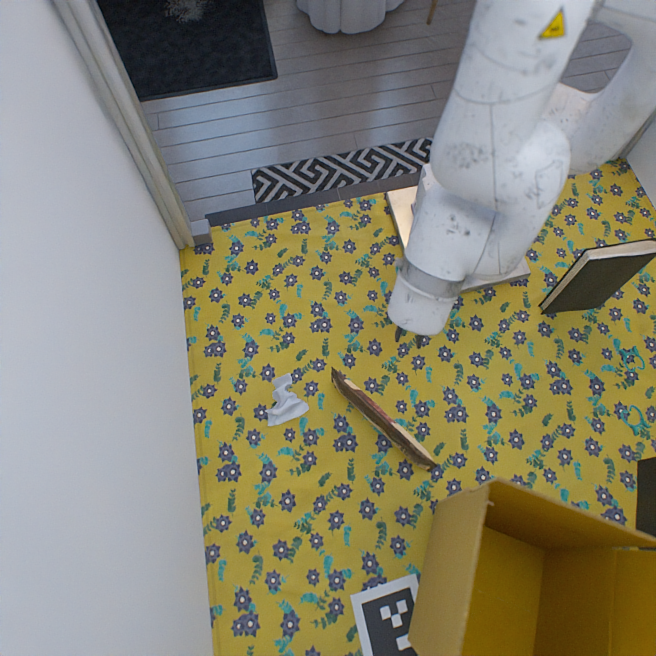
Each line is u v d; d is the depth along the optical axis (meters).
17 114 0.325
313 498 0.628
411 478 0.639
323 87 1.973
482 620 0.568
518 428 0.666
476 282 0.740
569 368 0.702
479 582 0.584
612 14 0.354
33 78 0.360
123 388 0.428
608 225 0.804
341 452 0.652
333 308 0.739
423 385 0.691
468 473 0.642
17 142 0.318
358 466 0.645
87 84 0.477
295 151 1.835
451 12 2.170
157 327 0.573
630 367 0.703
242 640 0.564
